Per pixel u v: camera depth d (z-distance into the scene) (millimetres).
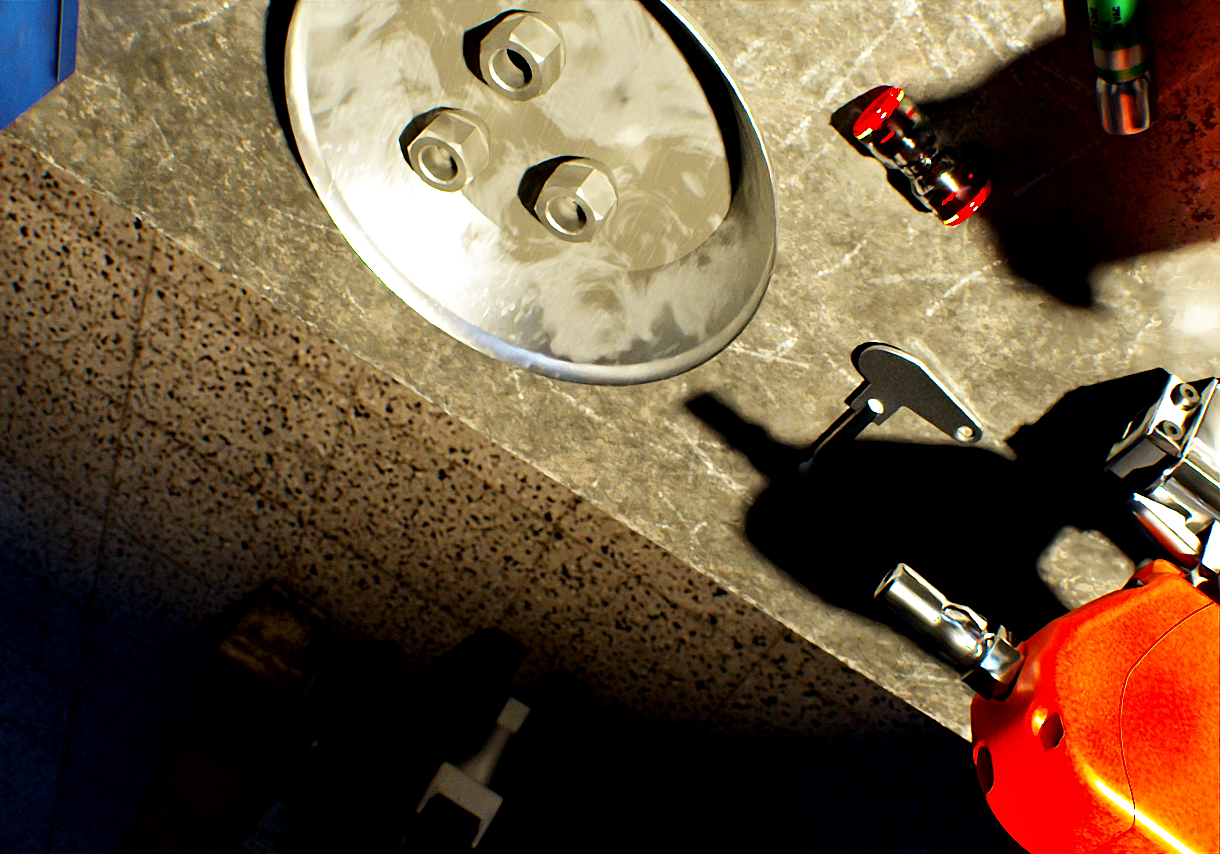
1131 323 444
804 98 443
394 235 502
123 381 2243
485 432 595
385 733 2299
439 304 506
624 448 567
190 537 2437
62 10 528
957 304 465
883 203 454
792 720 2085
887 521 535
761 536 566
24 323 2256
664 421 550
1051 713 358
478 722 2099
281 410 2127
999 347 469
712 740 2192
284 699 2324
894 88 429
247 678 2331
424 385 592
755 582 584
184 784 2286
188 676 2734
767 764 2173
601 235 491
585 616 2133
